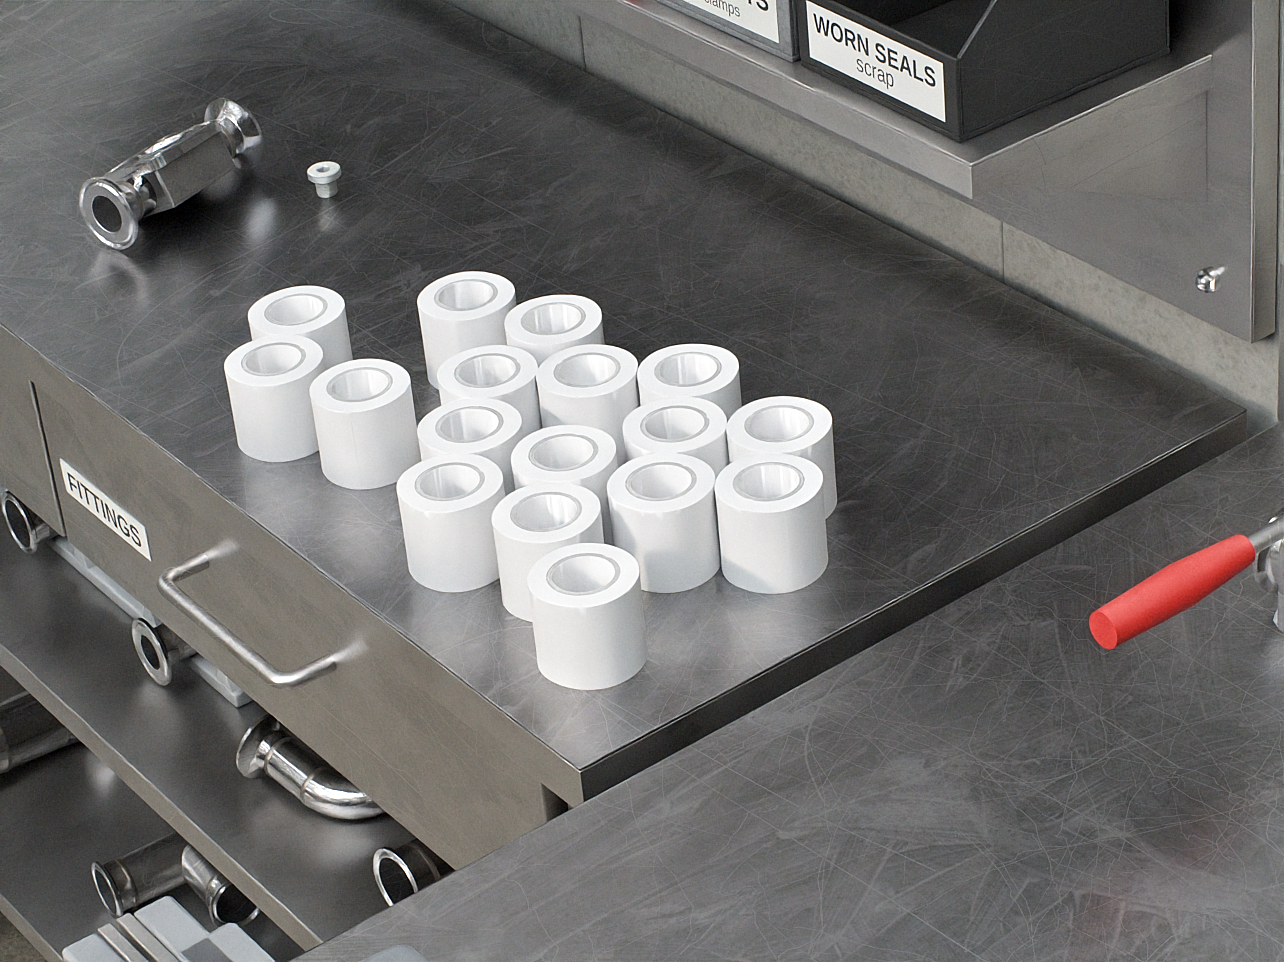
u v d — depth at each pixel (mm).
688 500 1656
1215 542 1669
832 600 1657
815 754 1550
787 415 1725
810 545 1660
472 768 1673
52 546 2399
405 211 2066
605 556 1619
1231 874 1445
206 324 1965
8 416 2062
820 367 1854
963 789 1516
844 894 1461
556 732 1584
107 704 2228
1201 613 1617
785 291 1933
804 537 1655
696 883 1477
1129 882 1448
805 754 1551
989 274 1966
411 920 1473
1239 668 1575
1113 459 1744
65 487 2024
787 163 2101
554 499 1673
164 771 2157
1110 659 1592
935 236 1997
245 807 2116
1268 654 1583
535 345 1806
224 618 1883
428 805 1740
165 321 1973
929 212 1992
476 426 1758
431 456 1727
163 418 1875
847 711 1577
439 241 2027
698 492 1661
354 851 2067
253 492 1797
